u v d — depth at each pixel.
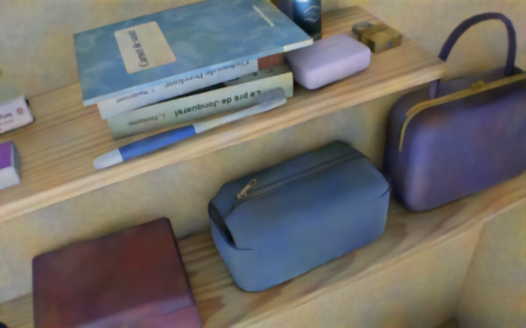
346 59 0.477
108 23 0.525
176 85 0.441
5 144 0.427
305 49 0.491
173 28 0.486
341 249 0.688
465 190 0.751
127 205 0.686
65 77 0.541
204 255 0.736
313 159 0.677
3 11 0.470
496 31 0.777
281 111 0.462
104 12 0.516
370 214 0.669
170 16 0.510
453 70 0.790
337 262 0.705
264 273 0.642
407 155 0.691
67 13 0.500
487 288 1.214
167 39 0.467
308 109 0.468
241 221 0.611
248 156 0.723
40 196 0.405
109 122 0.436
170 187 0.699
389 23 0.680
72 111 0.495
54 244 0.674
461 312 1.367
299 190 0.632
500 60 0.824
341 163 0.663
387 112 0.786
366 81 0.490
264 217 0.608
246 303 0.666
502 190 0.783
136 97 0.431
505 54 0.820
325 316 1.104
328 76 0.474
